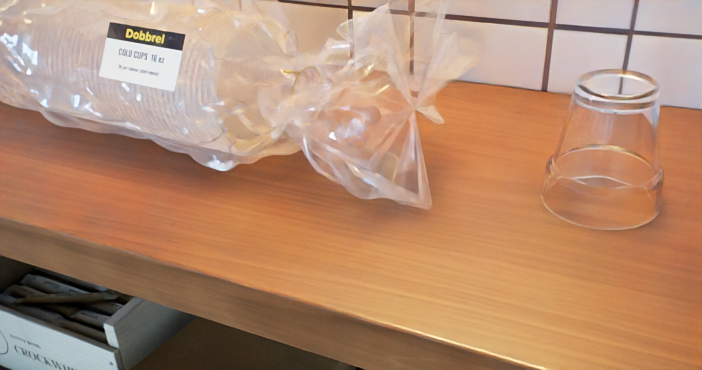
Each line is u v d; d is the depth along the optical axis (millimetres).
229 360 635
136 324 633
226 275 377
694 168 449
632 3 506
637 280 358
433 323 337
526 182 444
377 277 369
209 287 385
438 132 510
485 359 320
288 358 645
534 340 324
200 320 669
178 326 688
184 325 696
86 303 741
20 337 680
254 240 404
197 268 384
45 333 653
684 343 319
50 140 528
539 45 549
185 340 645
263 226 416
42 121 558
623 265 368
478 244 390
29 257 450
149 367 610
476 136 502
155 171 480
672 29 503
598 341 322
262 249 396
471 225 406
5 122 559
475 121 523
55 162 498
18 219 436
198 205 440
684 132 490
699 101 518
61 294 739
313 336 366
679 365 308
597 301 345
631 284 355
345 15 611
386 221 414
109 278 423
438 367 336
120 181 471
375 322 341
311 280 370
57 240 427
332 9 614
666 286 353
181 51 421
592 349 318
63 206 446
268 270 379
